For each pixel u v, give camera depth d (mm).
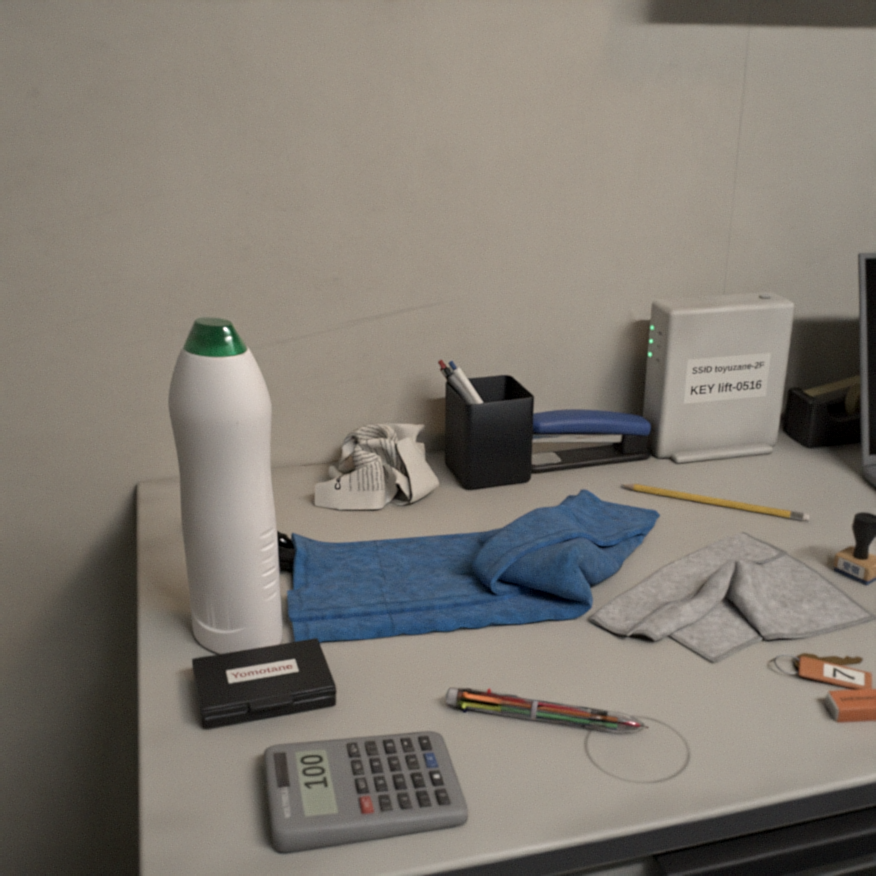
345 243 1092
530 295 1166
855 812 727
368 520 1046
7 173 984
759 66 1138
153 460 1123
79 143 991
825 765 717
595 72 1094
